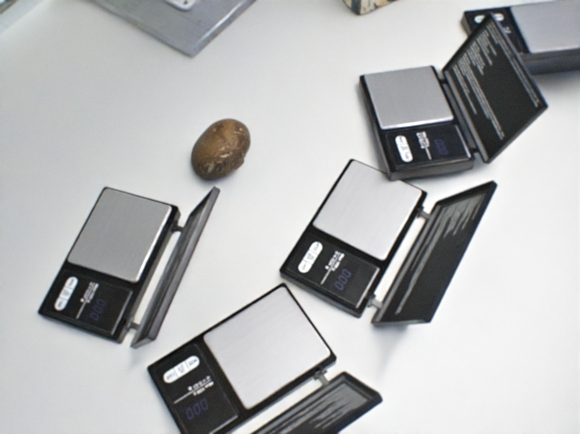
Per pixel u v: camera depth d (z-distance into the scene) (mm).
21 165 542
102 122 560
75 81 588
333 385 422
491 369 425
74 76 592
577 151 510
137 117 560
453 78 546
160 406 428
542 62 492
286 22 608
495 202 491
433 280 411
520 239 473
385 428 411
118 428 422
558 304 445
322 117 545
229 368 422
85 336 457
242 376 419
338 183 495
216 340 433
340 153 525
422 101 520
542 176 500
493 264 464
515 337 435
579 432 400
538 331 436
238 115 553
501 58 491
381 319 441
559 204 486
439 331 441
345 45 587
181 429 407
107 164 536
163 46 603
